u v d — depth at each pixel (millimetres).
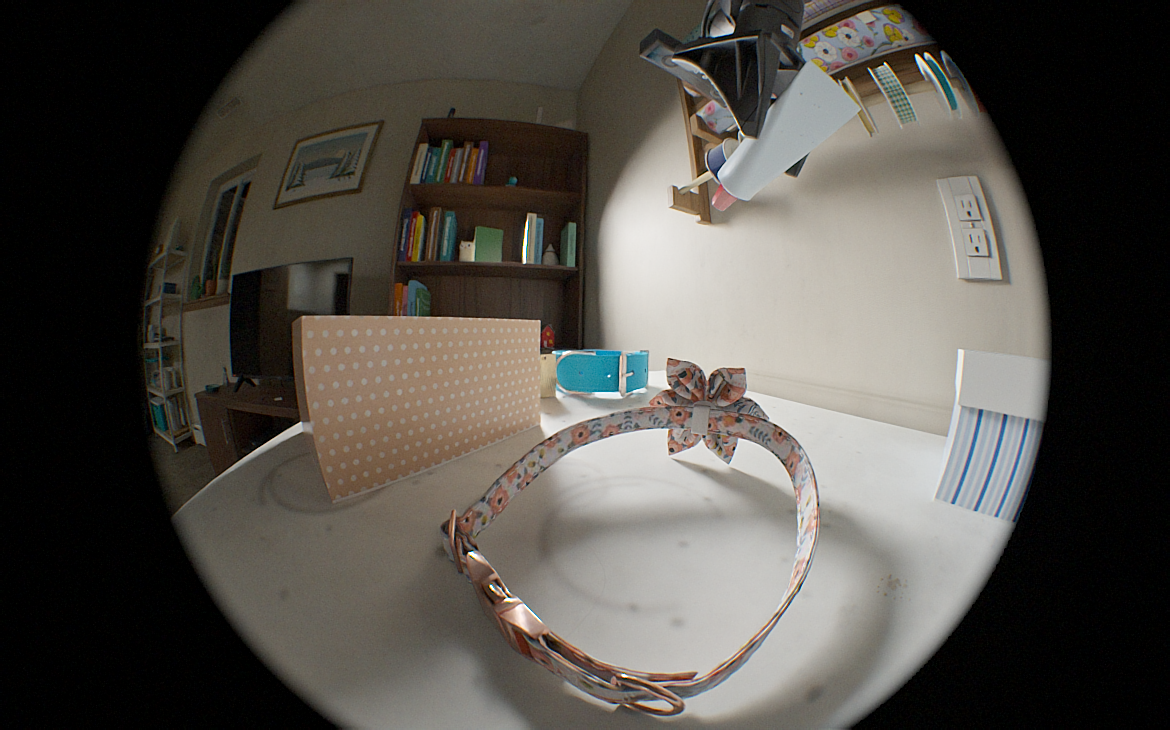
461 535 79
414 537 89
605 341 1000
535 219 1101
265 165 611
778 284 364
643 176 721
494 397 207
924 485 74
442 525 83
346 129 854
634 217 784
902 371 184
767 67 89
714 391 158
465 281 1243
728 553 89
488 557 88
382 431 124
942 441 106
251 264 711
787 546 83
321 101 702
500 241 1215
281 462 98
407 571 68
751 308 419
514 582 77
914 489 77
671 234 621
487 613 54
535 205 1230
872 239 210
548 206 1248
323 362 94
